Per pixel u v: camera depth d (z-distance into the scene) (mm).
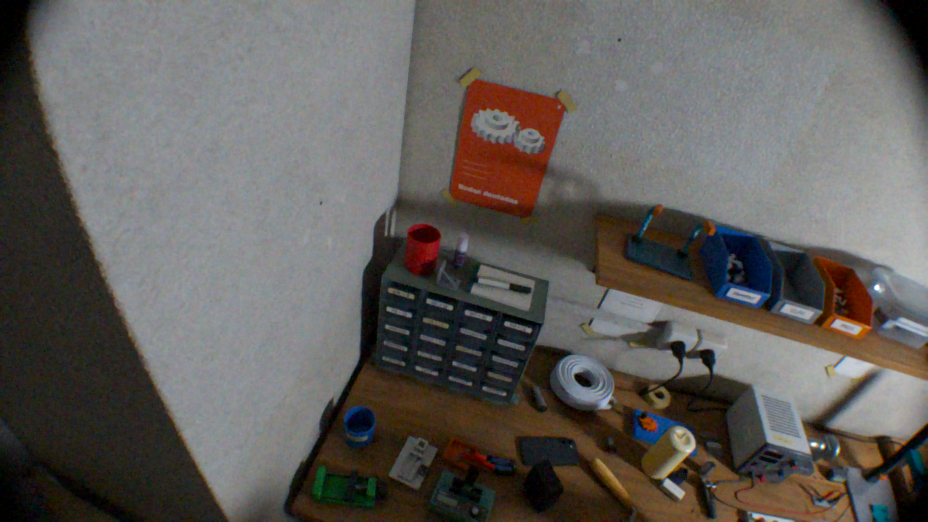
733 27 749
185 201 397
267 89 472
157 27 304
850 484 1110
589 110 909
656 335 1207
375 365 1205
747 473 1101
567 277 1178
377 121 843
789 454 1019
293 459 897
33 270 355
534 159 997
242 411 621
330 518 891
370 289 1134
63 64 239
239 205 485
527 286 1042
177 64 337
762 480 1080
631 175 971
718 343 1143
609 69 851
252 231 526
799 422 1090
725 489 1076
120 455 613
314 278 756
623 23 795
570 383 1199
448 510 906
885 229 886
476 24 857
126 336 376
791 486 1103
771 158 871
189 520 739
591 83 875
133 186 331
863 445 1241
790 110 806
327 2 534
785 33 730
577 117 923
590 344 1305
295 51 501
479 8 838
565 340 1319
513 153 1000
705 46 782
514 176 1033
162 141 347
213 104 395
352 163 780
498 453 1070
